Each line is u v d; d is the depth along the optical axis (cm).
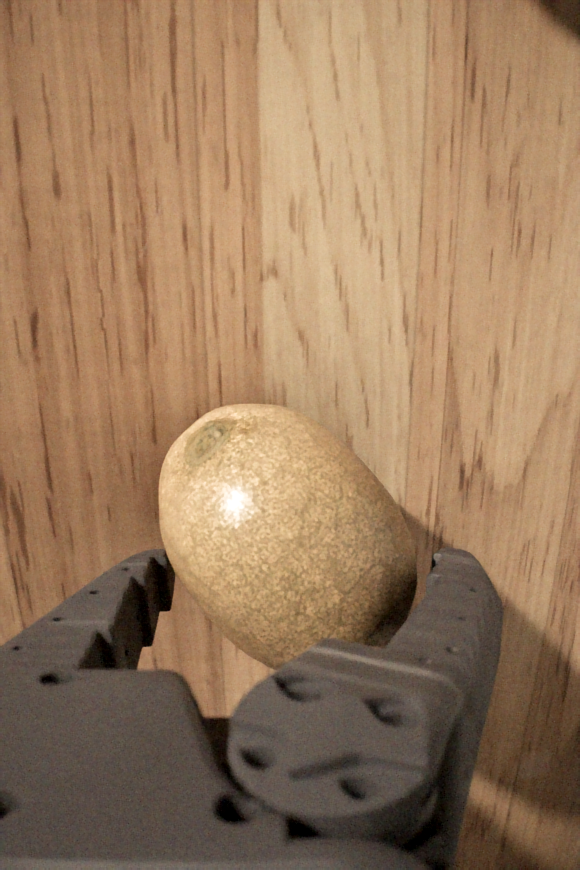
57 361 14.8
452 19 14.0
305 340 15.9
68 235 14.0
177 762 7.2
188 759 7.2
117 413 15.6
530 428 18.1
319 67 13.8
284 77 13.8
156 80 13.3
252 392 16.1
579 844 25.8
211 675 18.7
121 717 7.8
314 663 8.9
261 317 15.5
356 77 14.1
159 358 15.3
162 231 14.4
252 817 6.9
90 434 15.6
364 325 16.1
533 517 19.2
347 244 15.3
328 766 7.2
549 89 15.0
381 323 16.2
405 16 13.8
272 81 13.7
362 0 13.5
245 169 14.3
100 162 13.6
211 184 14.2
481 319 16.7
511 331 17.0
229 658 18.7
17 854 6.1
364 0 13.5
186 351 15.4
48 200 13.6
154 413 15.7
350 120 14.3
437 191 15.3
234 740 7.7
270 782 7.1
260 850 6.2
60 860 6.1
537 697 22.0
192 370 15.6
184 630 18.0
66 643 11.8
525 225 16.0
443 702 8.2
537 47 14.6
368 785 7.2
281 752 7.5
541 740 22.8
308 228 15.0
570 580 20.4
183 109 13.6
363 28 13.7
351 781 7.2
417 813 7.1
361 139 14.5
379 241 15.4
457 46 14.2
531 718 22.3
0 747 7.4
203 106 13.6
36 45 12.6
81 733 7.6
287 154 14.3
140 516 16.6
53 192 13.6
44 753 7.3
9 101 12.8
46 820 6.5
